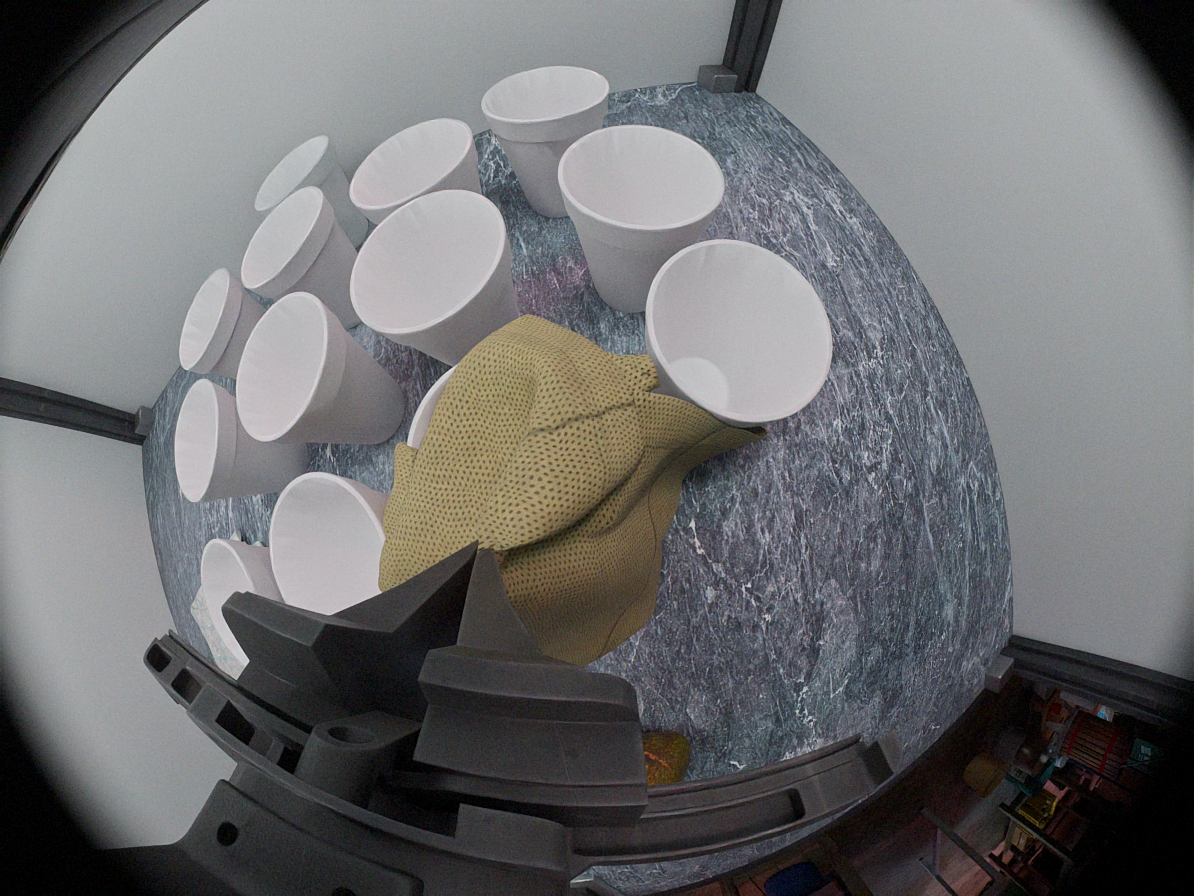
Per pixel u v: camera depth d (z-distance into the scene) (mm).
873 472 288
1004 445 264
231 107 117
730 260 190
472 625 72
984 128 117
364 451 298
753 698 258
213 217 208
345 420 215
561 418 125
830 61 225
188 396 173
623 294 274
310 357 236
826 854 537
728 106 367
